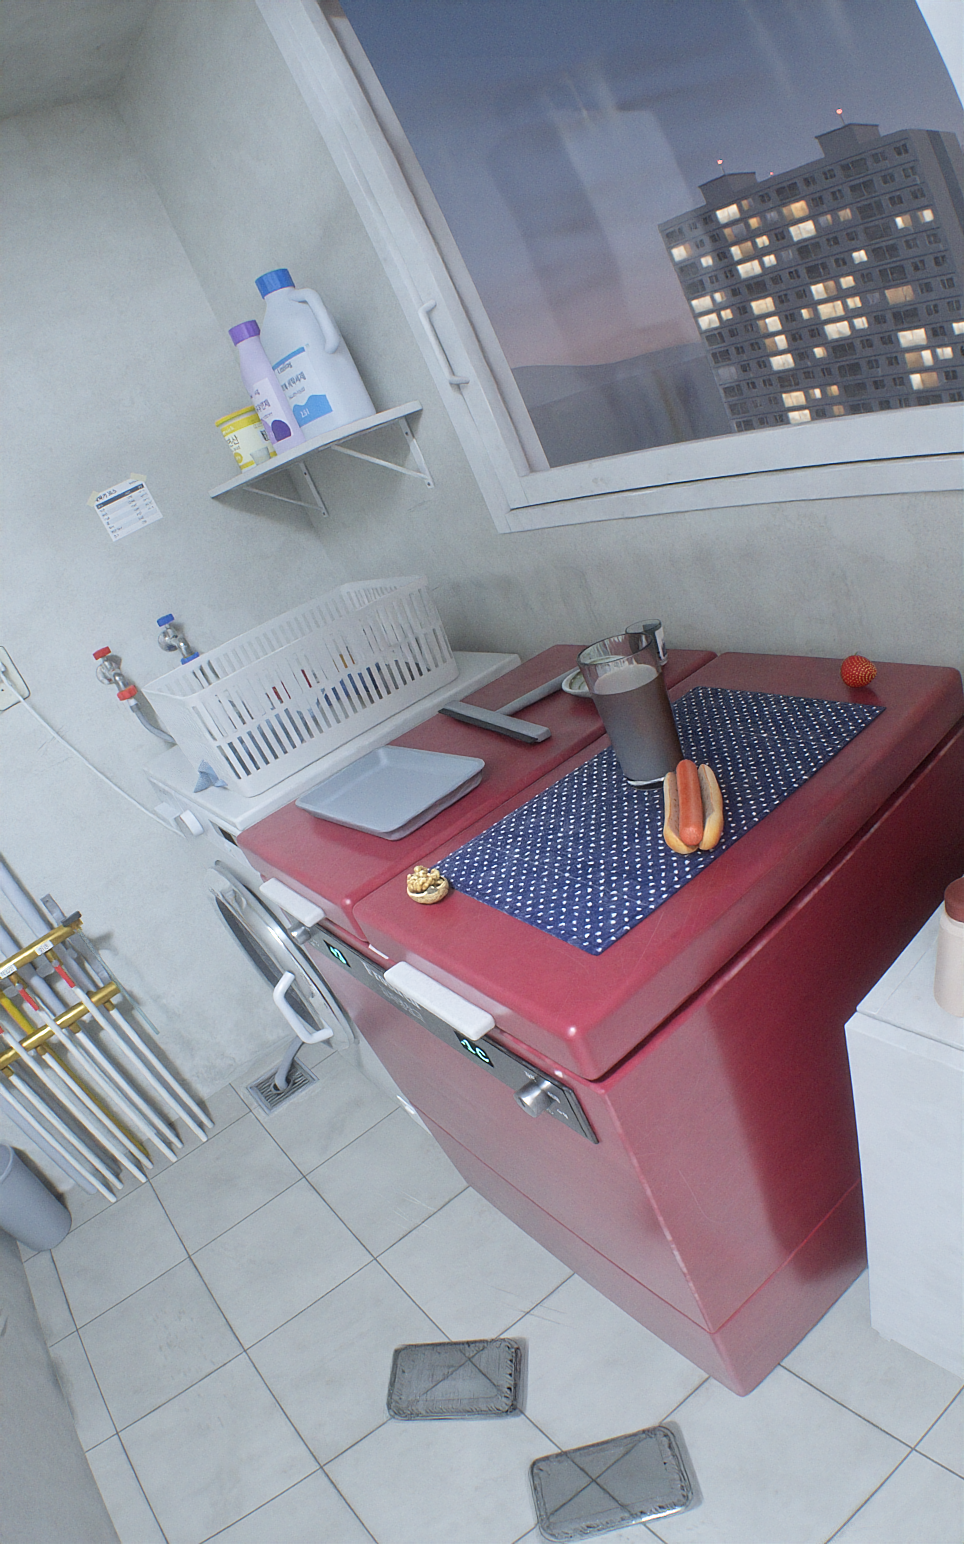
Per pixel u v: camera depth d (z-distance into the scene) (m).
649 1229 0.694
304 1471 1.001
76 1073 1.757
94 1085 1.785
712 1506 0.787
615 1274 0.945
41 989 1.620
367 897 0.804
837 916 0.705
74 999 1.732
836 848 0.682
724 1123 0.671
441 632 1.372
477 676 1.363
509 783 0.915
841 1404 0.851
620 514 1.118
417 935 0.714
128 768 1.721
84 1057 1.627
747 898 0.619
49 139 1.307
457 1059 0.847
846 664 0.801
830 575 0.916
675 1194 0.655
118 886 1.752
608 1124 0.599
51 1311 1.433
